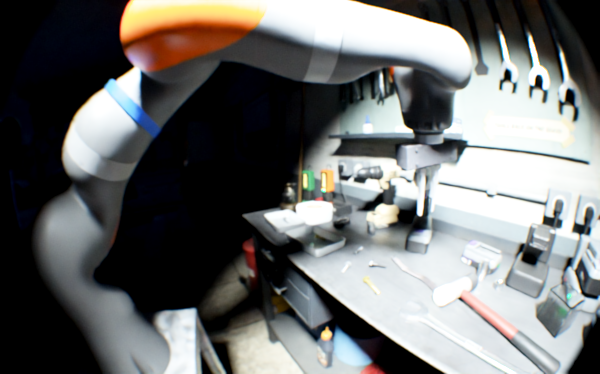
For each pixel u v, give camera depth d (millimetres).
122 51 2493
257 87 2145
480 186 562
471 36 452
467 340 235
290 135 1659
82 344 217
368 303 400
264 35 186
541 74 272
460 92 563
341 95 988
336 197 1235
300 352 898
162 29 134
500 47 359
